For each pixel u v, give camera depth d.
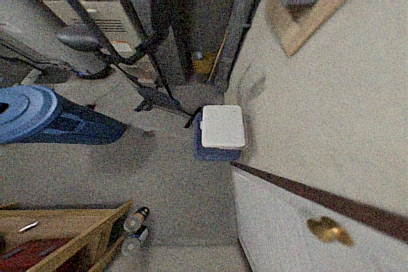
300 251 0.365
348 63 0.242
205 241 0.946
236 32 0.763
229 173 1.168
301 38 0.338
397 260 0.181
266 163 0.546
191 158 1.223
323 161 0.292
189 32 1.378
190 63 1.848
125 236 0.950
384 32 0.195
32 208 1.017
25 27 0.965
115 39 0.909
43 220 0.784
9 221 0.779
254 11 0.673
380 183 0.199
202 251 0.873
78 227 0.772
